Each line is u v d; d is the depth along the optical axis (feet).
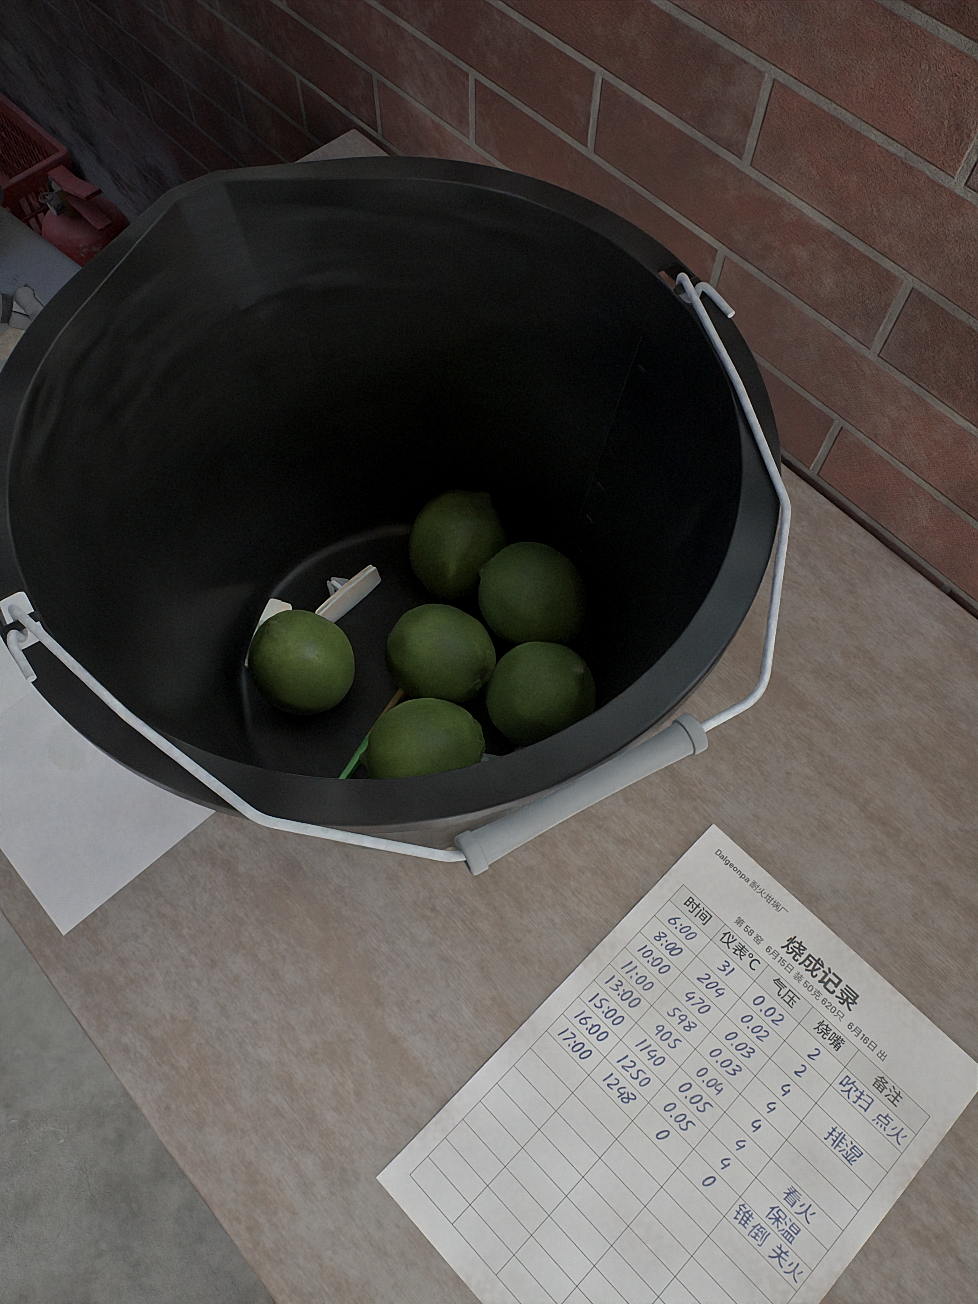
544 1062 1.806
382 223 1.612
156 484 1.702
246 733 2.015
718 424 1.415
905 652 2.171
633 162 2.186
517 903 1.933
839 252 1.916
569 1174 1.726
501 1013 1.844
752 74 1.809
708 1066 1.804
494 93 2.392
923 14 1.504
